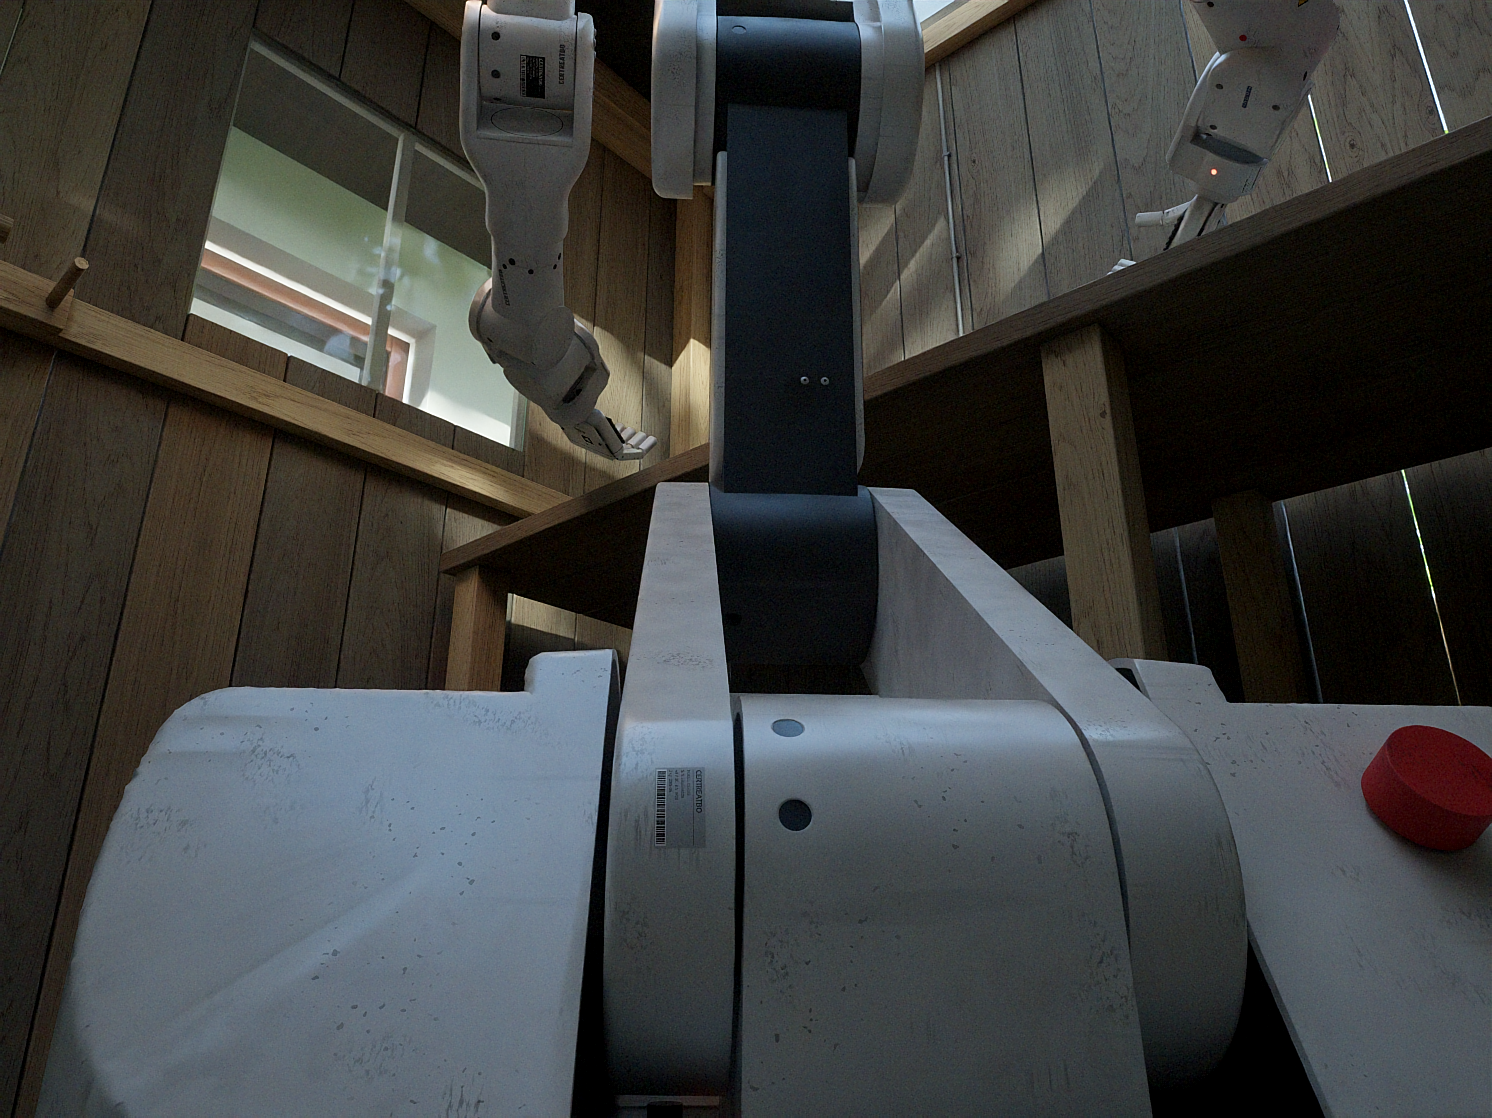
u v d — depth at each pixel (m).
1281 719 0.386
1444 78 1.399
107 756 1.269
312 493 1.559
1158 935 0.305
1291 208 0.856
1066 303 0.978
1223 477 1.293
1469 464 1.259
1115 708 0.364
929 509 0.695
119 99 1.473
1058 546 1.514
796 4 0.883
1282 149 1.528
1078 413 0.961
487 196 1.052
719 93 0.824
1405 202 0.818
